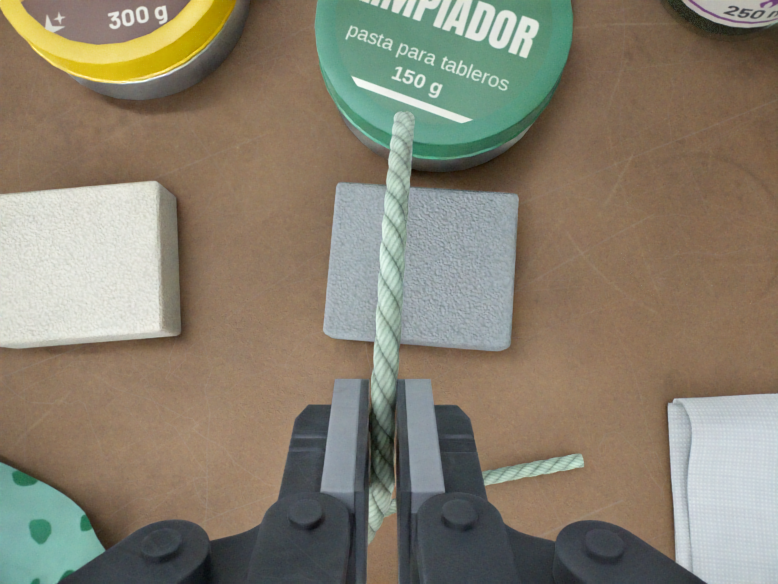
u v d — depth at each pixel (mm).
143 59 247
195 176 274
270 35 281
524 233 265
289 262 268
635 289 261
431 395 129
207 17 249
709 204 264
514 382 258
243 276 268
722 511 243
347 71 241
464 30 241
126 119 279
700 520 243
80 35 247
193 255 270
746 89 270
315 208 270
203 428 260
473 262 242
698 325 258
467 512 96
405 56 241
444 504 97
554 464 248
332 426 120
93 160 277
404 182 142
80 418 263
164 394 263
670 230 263
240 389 262
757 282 259
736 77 270
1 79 283
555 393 257
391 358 130
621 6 276
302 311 265
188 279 268
